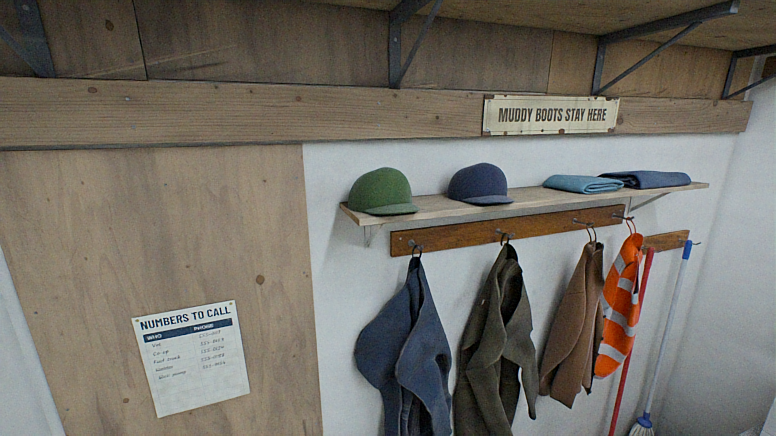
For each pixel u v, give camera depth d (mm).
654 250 1525
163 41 771
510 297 1277
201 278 935
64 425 909
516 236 1287
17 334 827
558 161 1288
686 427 1987
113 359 909
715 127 1508
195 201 880
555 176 1223
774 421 1314
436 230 1153
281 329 1058
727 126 1536
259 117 855
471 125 1074
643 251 1589
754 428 1427
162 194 850
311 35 874
